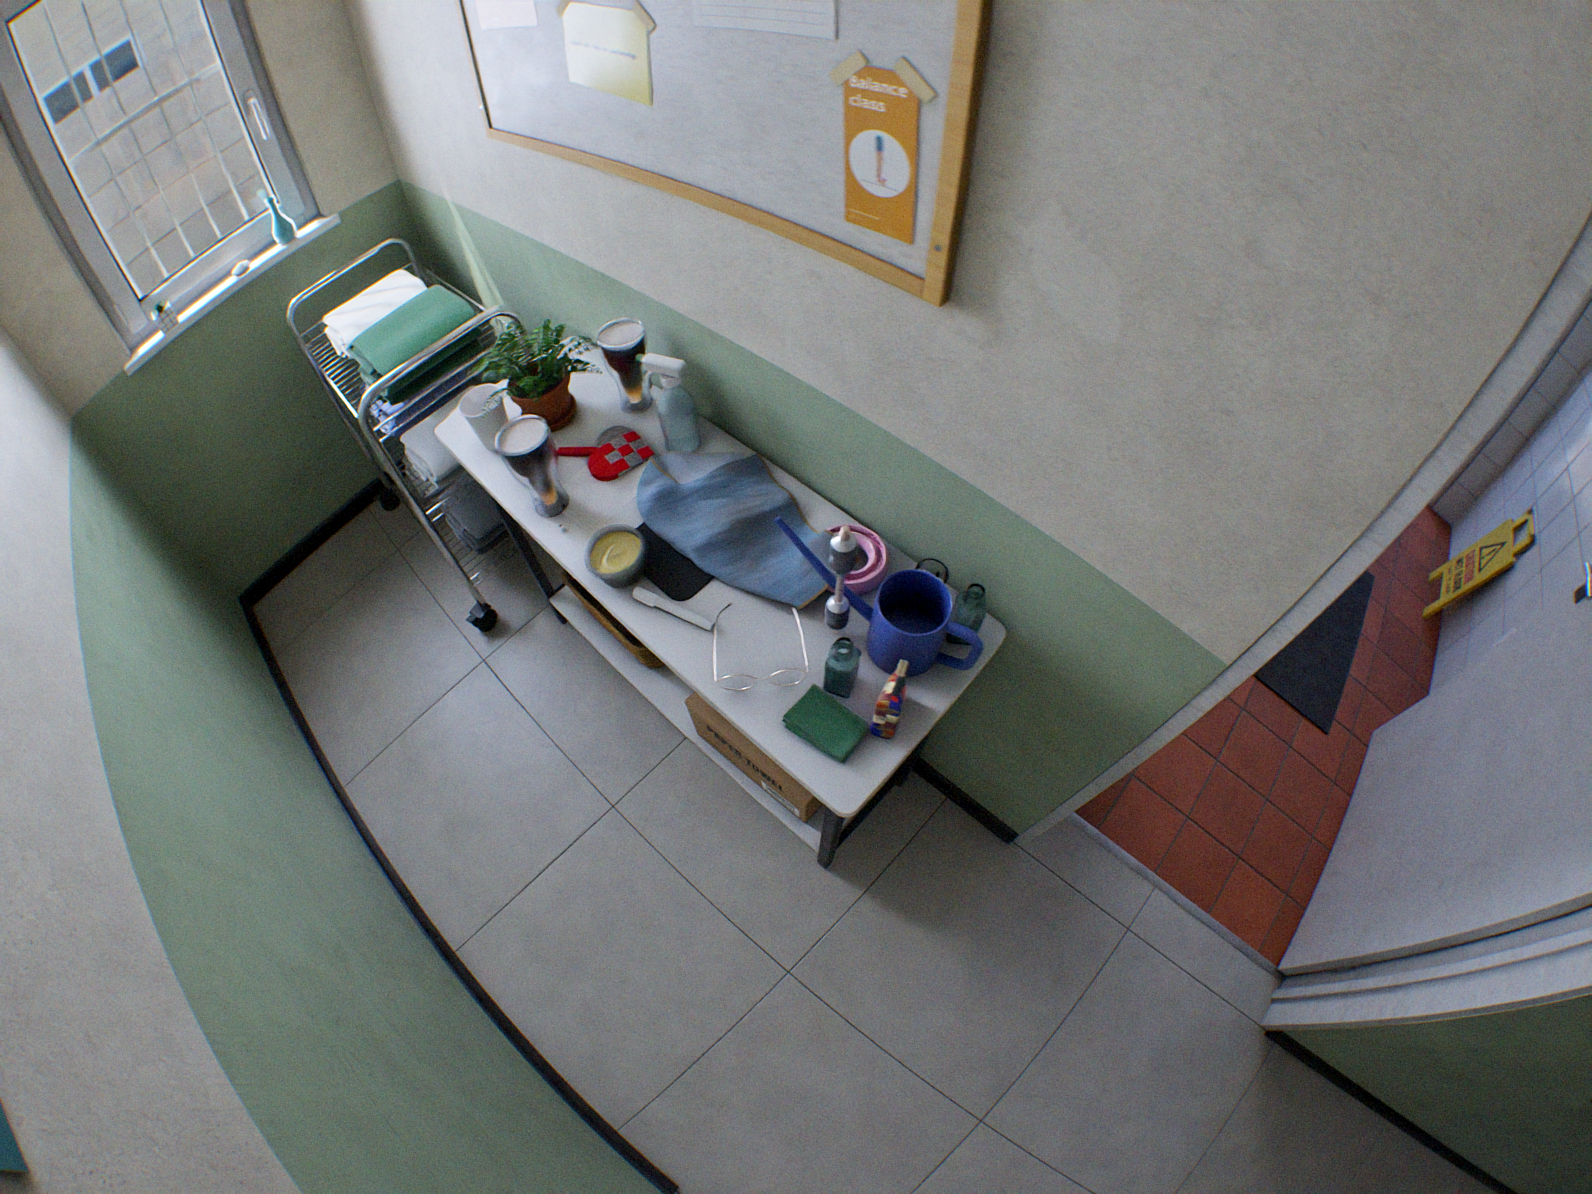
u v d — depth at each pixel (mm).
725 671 982
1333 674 1793
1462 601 1778
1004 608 1006
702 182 803
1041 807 1353
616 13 653
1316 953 1214
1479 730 1081
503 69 882
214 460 1590
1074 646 940
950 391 794
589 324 1350
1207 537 648
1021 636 1020
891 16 470
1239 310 468
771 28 554
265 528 1878
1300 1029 1119
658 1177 1114
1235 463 568
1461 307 309
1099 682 948
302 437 1828
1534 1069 514
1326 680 1783
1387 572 2015
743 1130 1222
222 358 1445
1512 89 176
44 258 817
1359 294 374
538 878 1545
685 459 1192
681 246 956
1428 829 1085
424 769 1688
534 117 930
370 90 1304
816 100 597
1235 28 304
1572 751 696
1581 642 795
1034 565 893
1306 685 1778
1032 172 520
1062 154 487
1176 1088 1206
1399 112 257
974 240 620
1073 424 692
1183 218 450
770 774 1354
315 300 1599
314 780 1500
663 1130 1216
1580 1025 406
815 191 694
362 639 1904
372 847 1503
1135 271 519
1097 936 1448
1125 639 849
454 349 1383
